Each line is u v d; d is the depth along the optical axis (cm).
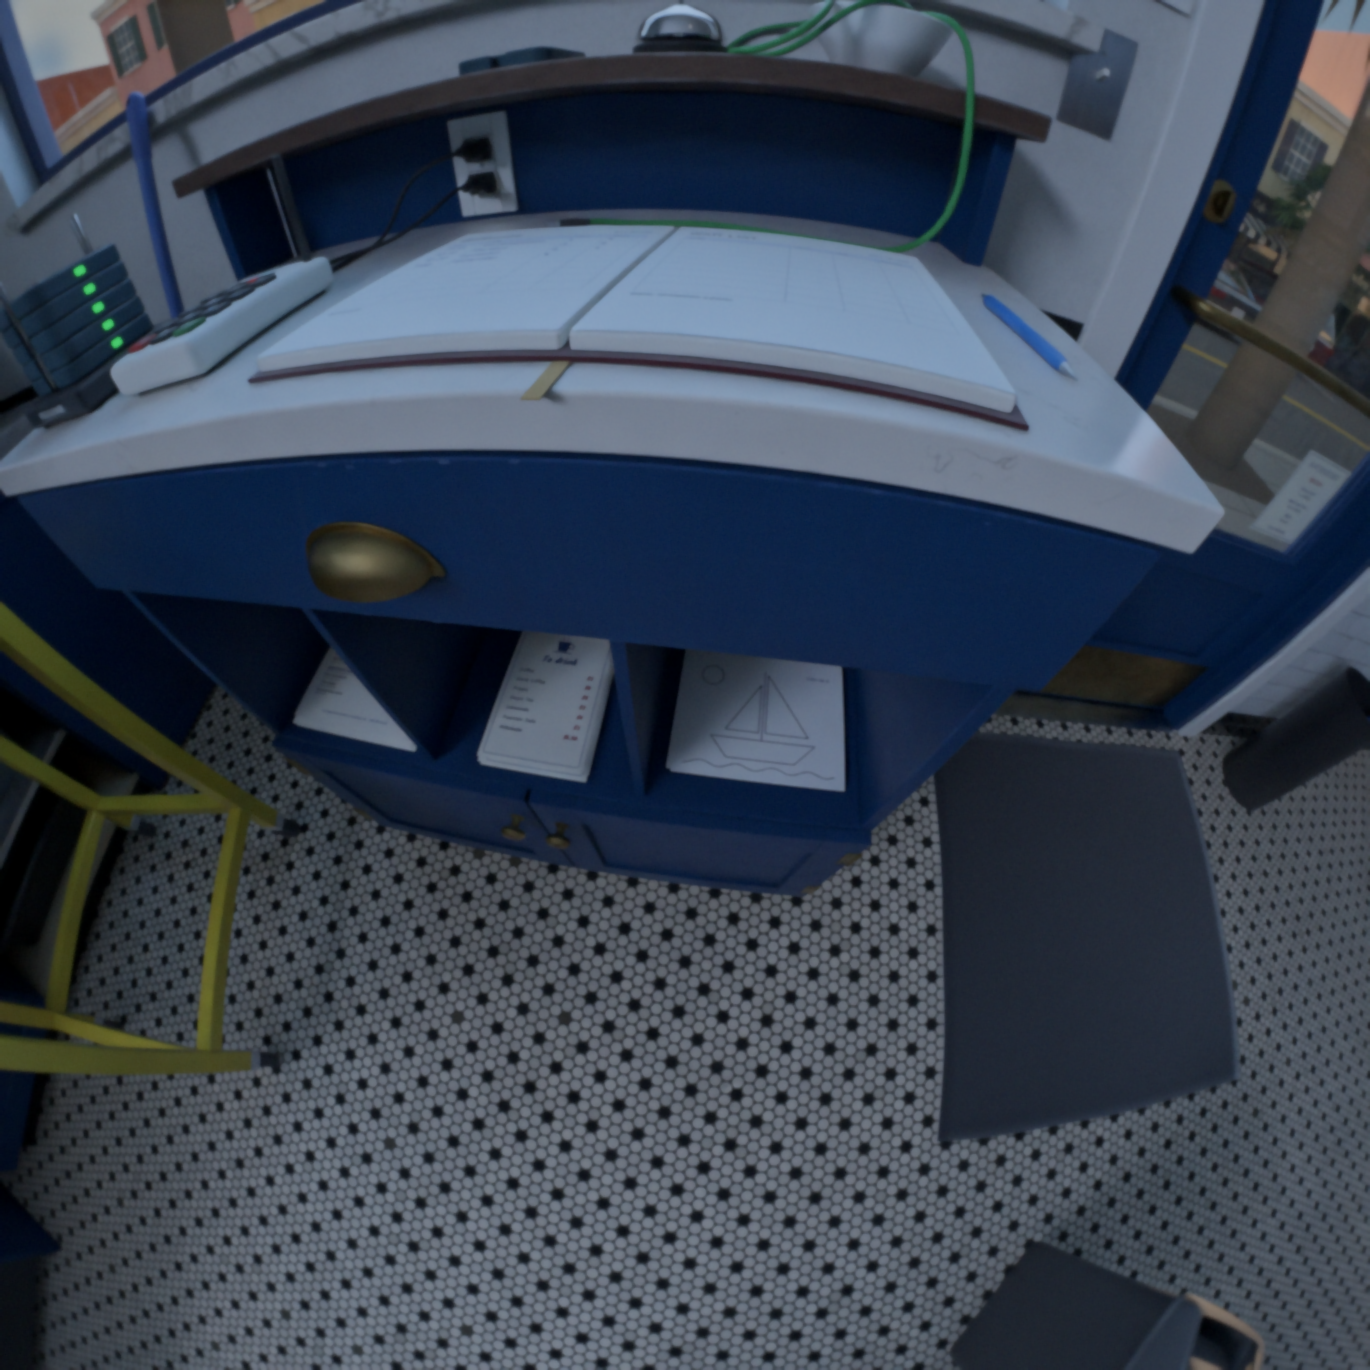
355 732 64.5
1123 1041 73.9
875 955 90.2
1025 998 82.2
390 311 22.6
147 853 92.5
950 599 24.7
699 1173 67.7
